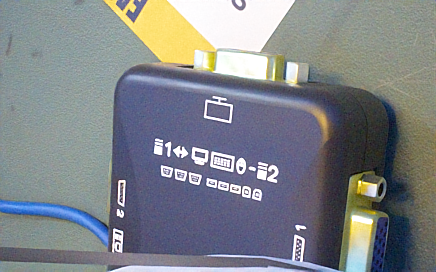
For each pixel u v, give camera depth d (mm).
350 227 185
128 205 210
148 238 206
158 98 201
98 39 249
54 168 264
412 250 199
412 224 198
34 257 82
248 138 188
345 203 182
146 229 206
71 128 258
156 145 203
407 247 199
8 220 279
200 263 98
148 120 203
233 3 222
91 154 255
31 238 273
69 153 260
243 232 190
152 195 204
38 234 271
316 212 181
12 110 273
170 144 200
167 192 202
